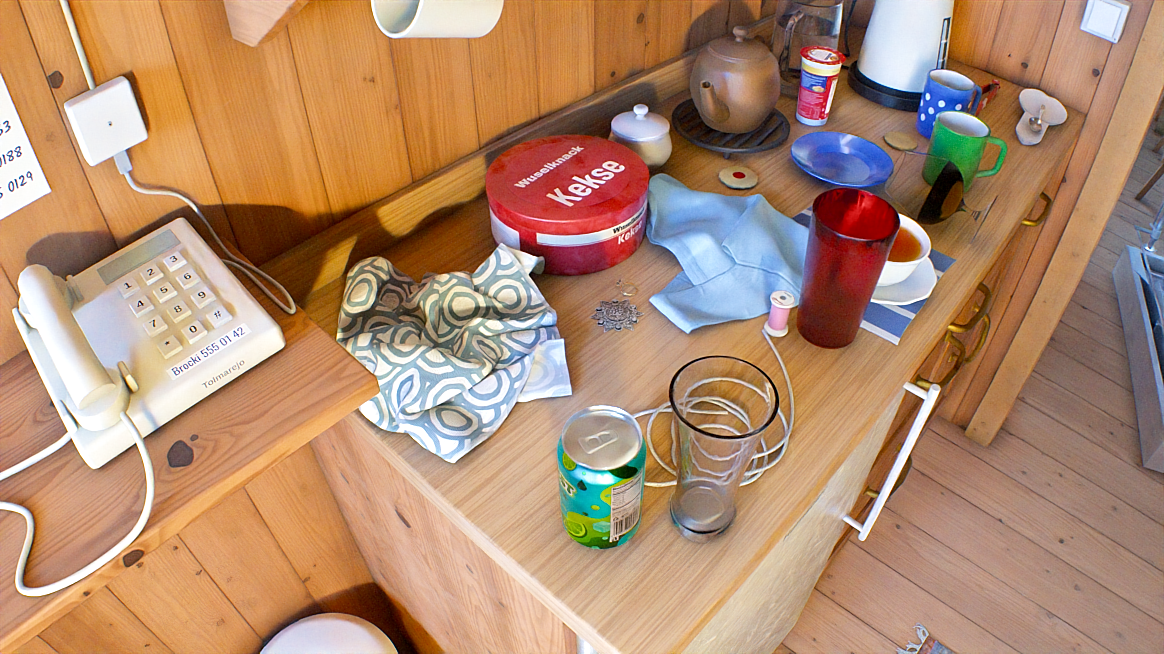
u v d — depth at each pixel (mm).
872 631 1438
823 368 747
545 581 581
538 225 808
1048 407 1864
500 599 692
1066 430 1804
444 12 600
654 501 636
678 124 1080
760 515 623
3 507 471
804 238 878
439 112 870
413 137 859
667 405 709
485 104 919
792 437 684
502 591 670
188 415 548
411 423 660
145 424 518
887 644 1415
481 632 841
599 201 822
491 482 651
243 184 717
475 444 667
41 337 546
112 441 500
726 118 1020
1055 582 1486
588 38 997
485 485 648
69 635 779
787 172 1018
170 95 610
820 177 971
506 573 628
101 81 552
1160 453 1632
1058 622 1415
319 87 730
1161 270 2158
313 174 778
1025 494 1665
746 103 1002
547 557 597
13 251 557
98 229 616
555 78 989
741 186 980
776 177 1008
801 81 1088
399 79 802
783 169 1024
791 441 680
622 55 1069
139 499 489
